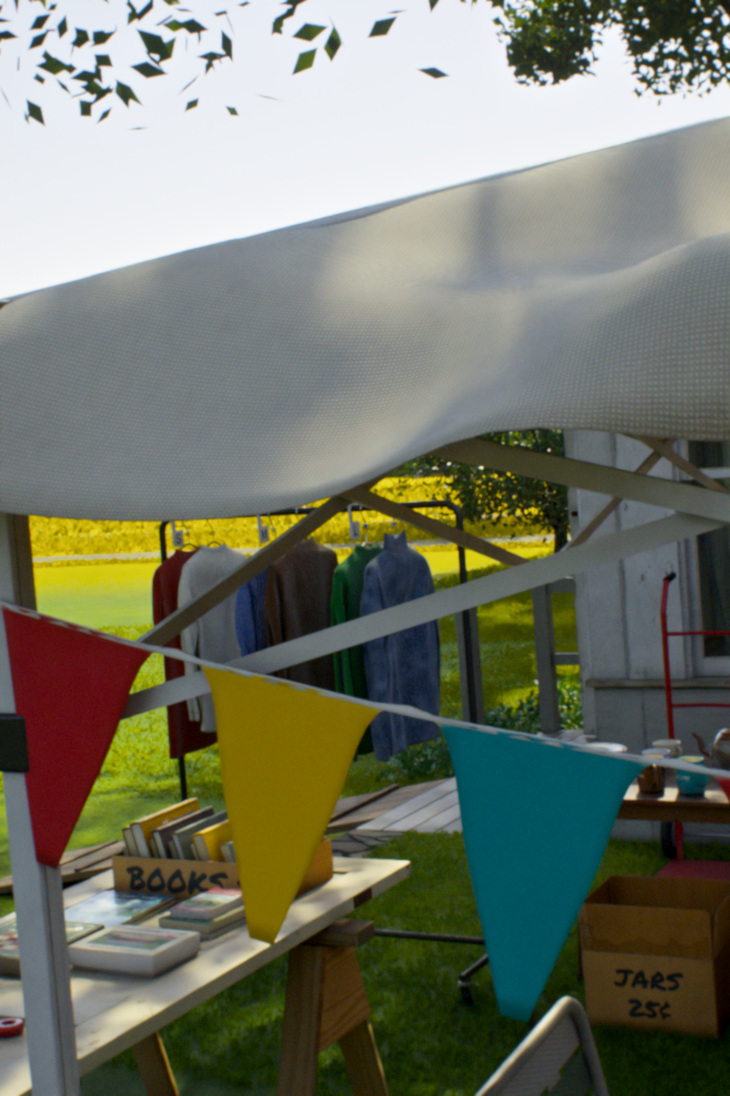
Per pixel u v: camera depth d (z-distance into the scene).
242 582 1.693
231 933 3.674
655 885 5.138
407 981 5.451
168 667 5.631
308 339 1.244
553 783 1.138
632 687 7.011
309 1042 3.723
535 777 1.144
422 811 7.961
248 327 1.270
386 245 1.374
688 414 1.002
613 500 2.715
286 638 5.425
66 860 9.337
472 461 1.154
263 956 3.515
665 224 1.372
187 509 1.151
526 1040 2.238
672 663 6.900
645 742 7.007
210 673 1.262
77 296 1.327
